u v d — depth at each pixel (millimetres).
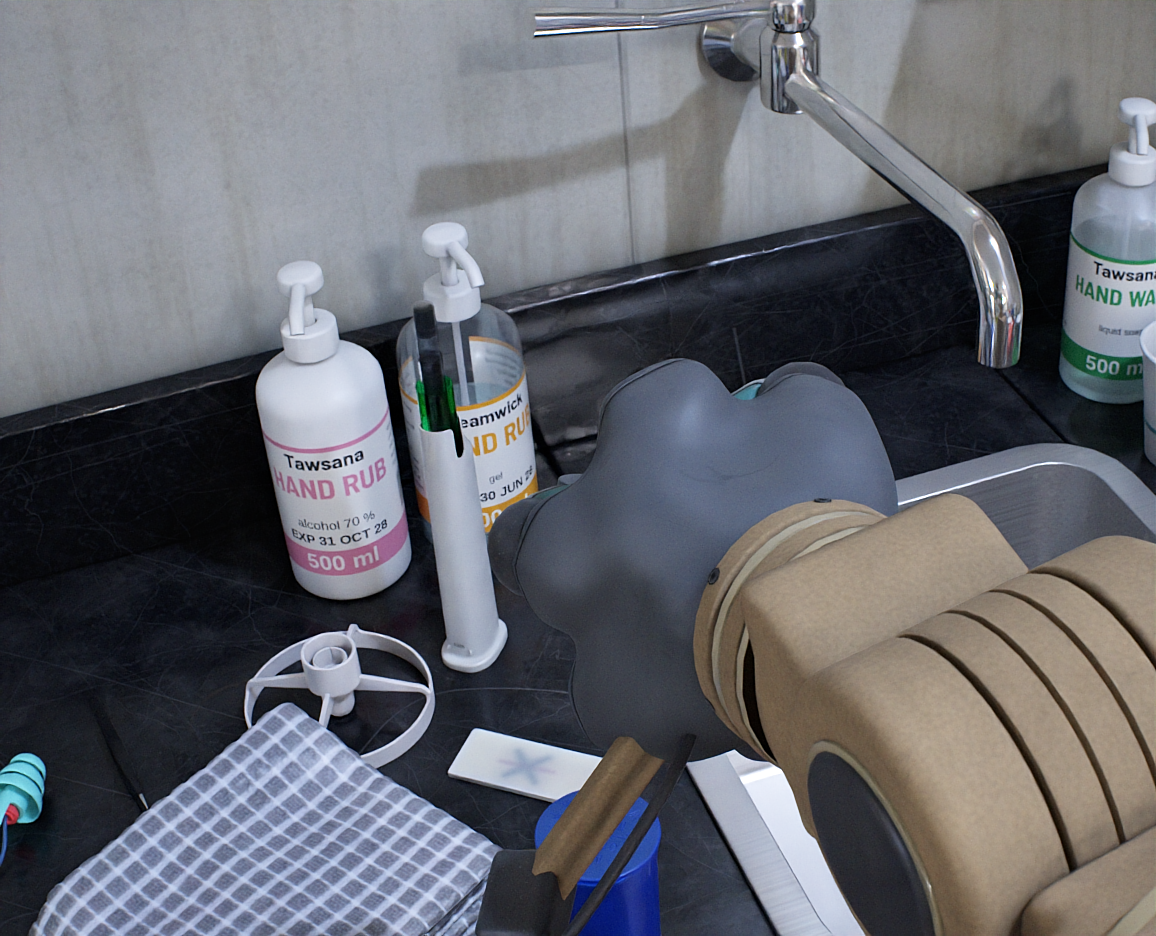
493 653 933
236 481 1025
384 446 944
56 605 994
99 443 979
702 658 383
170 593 997
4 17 846
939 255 1107
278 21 900
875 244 1085
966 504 355
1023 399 1102
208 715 913
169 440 994
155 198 932
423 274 1016
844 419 420
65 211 918
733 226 1069
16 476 972
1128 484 1015
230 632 967
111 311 960
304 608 980
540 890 416
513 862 424
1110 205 1132
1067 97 1098
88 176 911
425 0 922
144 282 958
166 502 1016
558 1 948
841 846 307
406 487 1066
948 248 1106
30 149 891
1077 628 291
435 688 921
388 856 746
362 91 939
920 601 338
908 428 1083
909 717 282
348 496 939
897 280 1107
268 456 945
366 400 919
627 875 710
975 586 340
